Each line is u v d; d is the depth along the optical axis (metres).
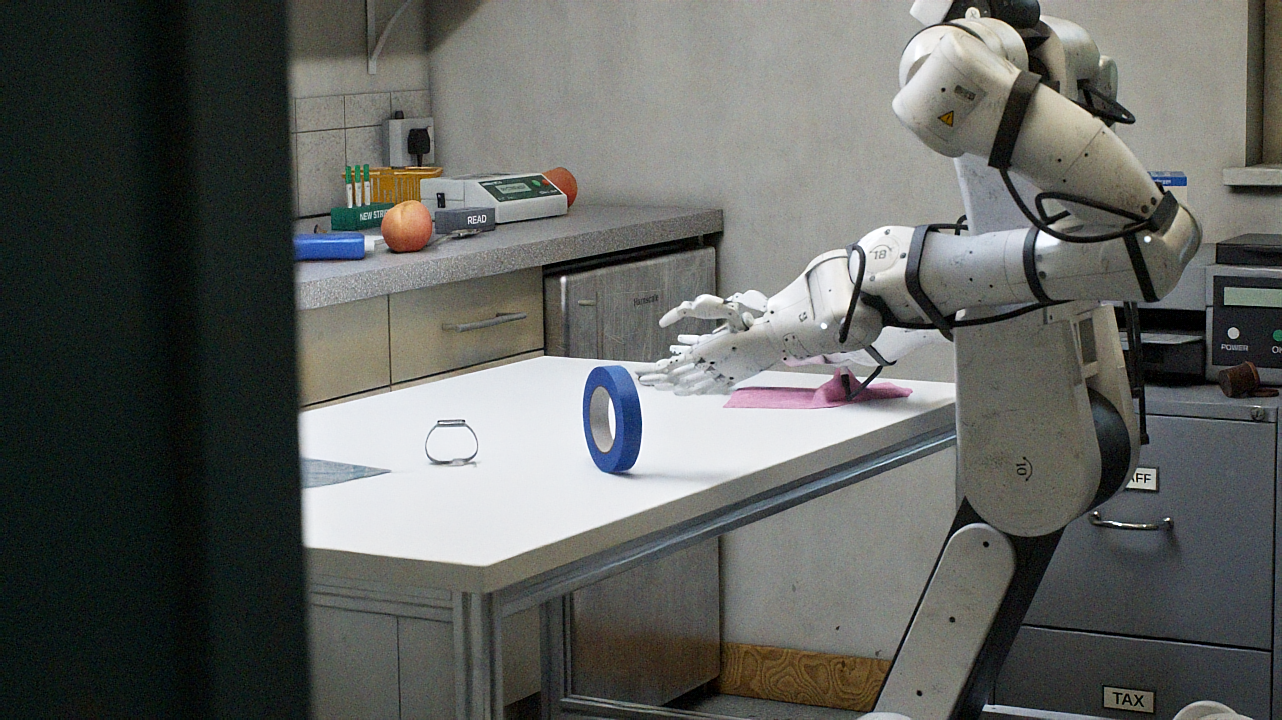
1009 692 4.008
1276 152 4.453
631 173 4.933
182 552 0.839
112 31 0.797
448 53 5.091
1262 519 3.787
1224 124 4.388
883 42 4.659
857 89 4.694
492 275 4.227
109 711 0.812
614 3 4.905
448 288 4.116
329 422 3.501
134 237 0.811
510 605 2.680
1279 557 3.782
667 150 4.891
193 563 0.837
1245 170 4.351
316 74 4.796
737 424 3.437
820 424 3.428
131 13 0.804
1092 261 2.773
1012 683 4.004
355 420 3.515
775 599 4.903
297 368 0.889
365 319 3.921
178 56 0.814
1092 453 2.927
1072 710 3.963
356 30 4.899
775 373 3.888
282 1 0.871
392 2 4.997
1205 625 3.847
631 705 4.085
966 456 2.976
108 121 0.797
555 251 4.319
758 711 4.845
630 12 4.891
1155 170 4.454
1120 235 2.709
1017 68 2.786
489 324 4.144
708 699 4.932
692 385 3.071
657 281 4.633
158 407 0.825
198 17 0.813
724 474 3.085
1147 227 2.721
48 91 0.773
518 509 2.894
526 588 2.719
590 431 3.140
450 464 3.171
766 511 3.159
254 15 0.858
